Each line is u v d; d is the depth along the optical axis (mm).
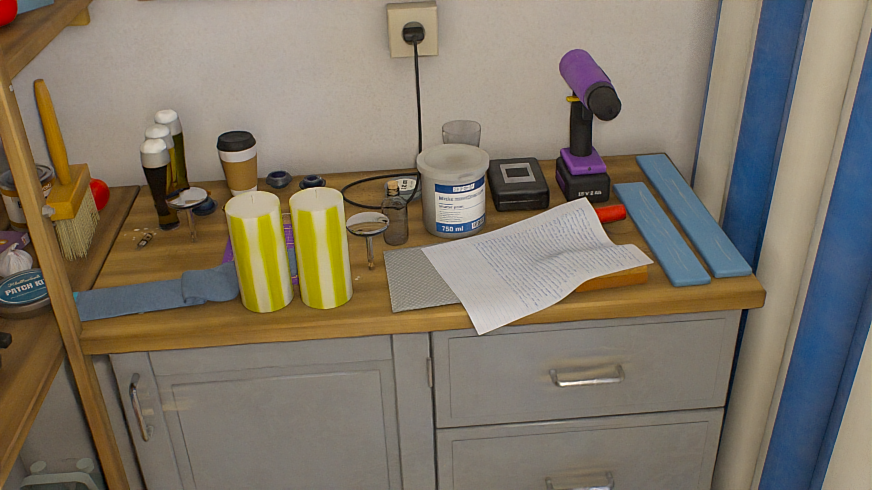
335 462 1380
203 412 1311
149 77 1484
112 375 1791
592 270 1223
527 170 1478
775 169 1240
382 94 1529
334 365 1287
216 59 1477
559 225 1363
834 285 1111
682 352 1312
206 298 1230
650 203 1423
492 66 1518
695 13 1495
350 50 1486
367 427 1348
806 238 1223
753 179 1351
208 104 1516
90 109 1505
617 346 1297
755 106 1310
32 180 1057
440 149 1387
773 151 1315
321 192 1184
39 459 1890
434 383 1312
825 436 1147
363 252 1344
